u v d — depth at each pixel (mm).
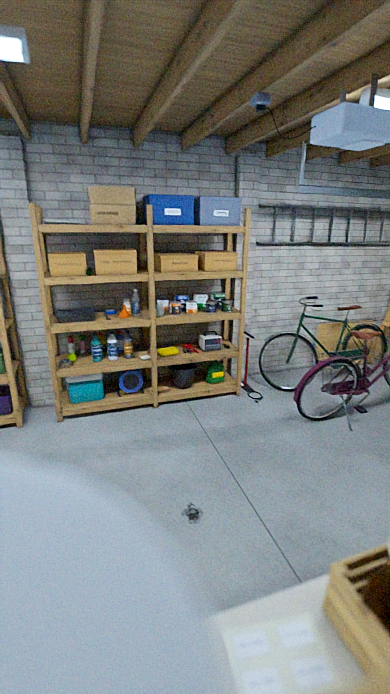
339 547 1915
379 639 592
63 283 2791
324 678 631
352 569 731
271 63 1679
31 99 2309
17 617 127
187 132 2976
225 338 3886
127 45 1620
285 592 793
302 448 2804
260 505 2217
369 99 1618
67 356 3354
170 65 1795
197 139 2788
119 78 1990
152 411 3358
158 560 155
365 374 3131
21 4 1300
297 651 676
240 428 3083
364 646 630
